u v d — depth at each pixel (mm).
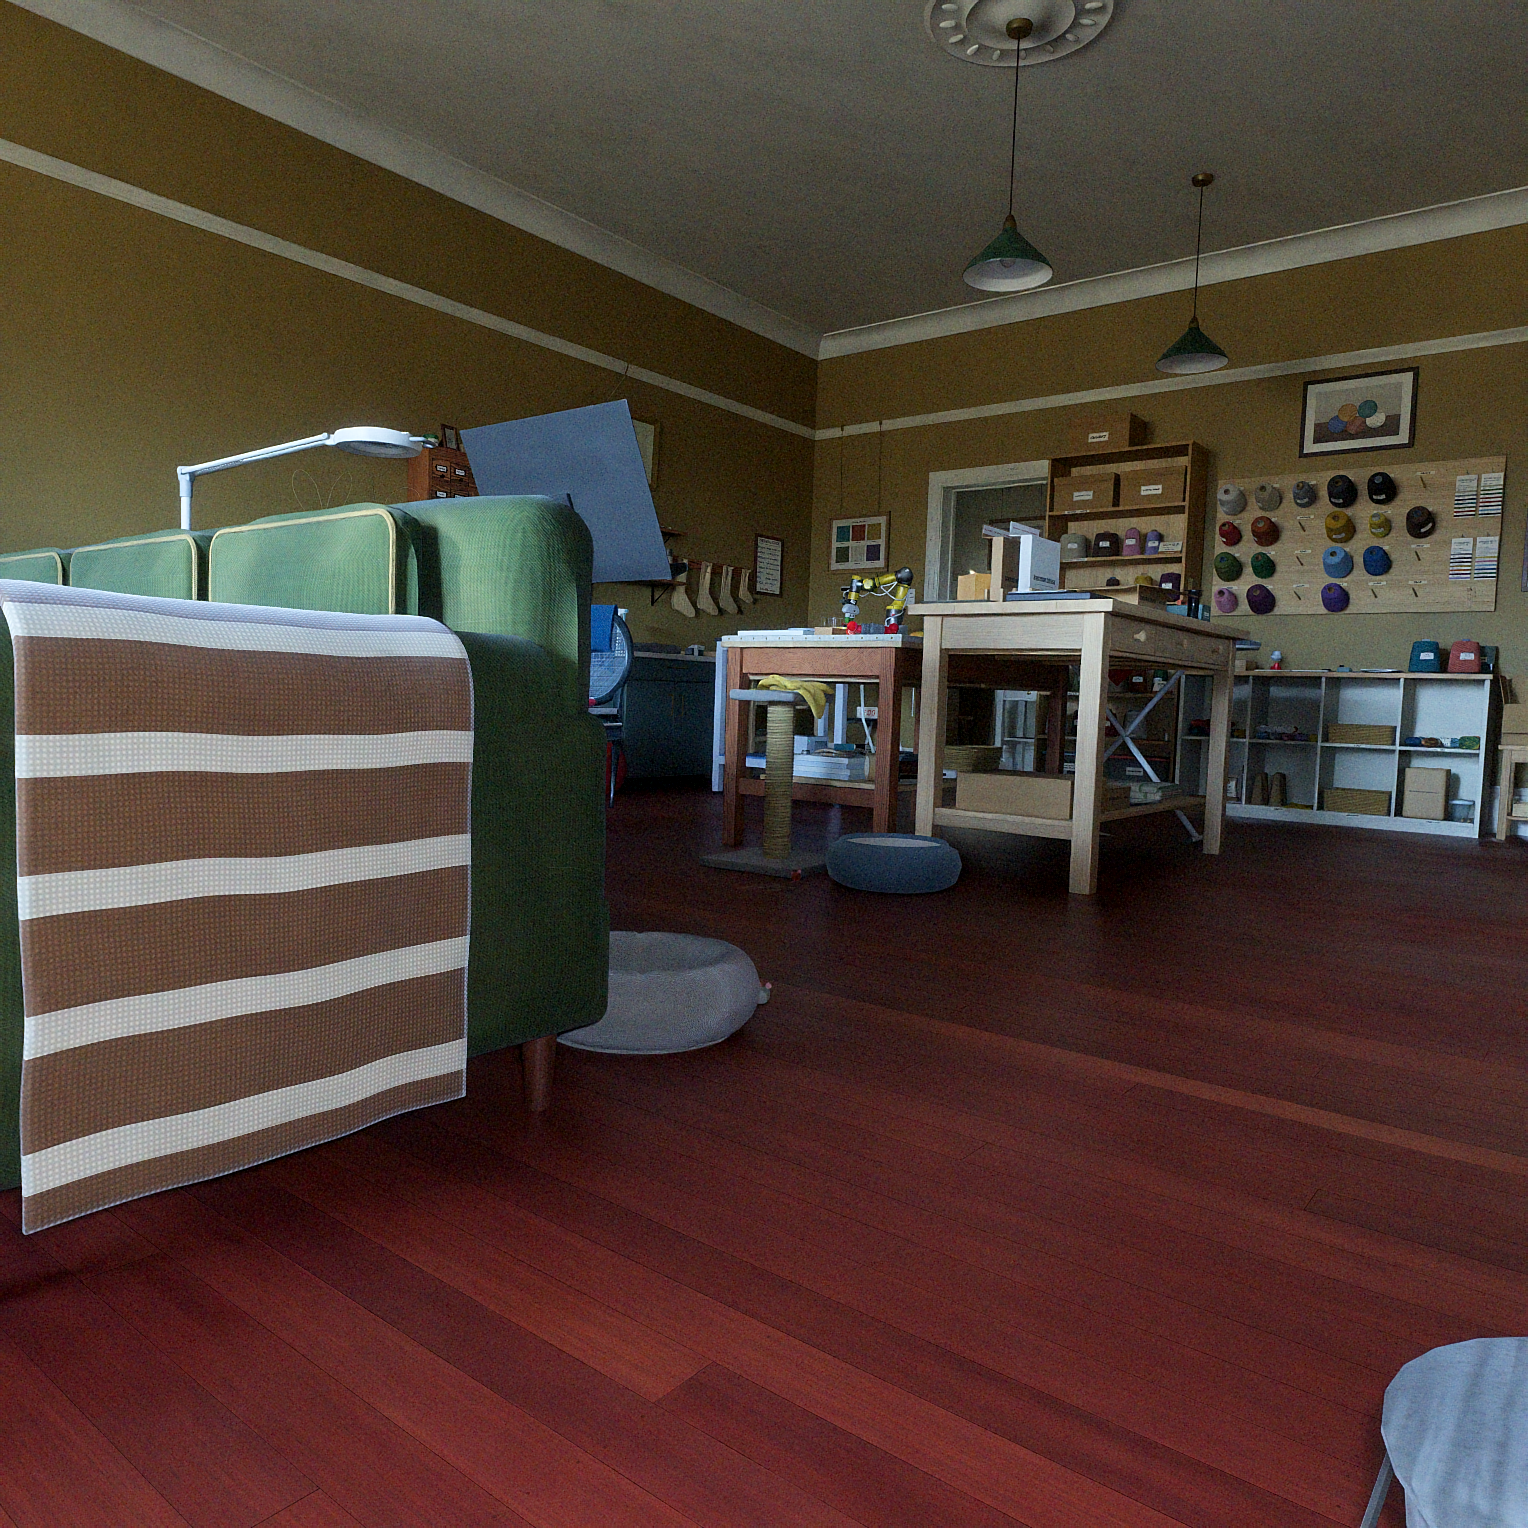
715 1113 1542
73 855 961
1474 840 5346
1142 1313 1070
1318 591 6201
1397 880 3955
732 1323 1029
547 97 4964
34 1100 954
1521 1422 486
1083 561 6745
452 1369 945
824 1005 2100
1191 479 6344
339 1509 781
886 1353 990
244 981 1090
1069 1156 1436
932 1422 898
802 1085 1664
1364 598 6061
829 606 8283
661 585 7016
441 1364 952
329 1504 786
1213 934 2890
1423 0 4083
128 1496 787
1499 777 5731
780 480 8027
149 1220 1185
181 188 4695
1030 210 5933
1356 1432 903
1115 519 6901
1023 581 3969
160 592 1814
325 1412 884
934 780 3752
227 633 1082
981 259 4174
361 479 5437
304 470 5205
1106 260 6563
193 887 1047
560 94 4935
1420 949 2792
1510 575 5676
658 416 7010
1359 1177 1402
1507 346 5655
